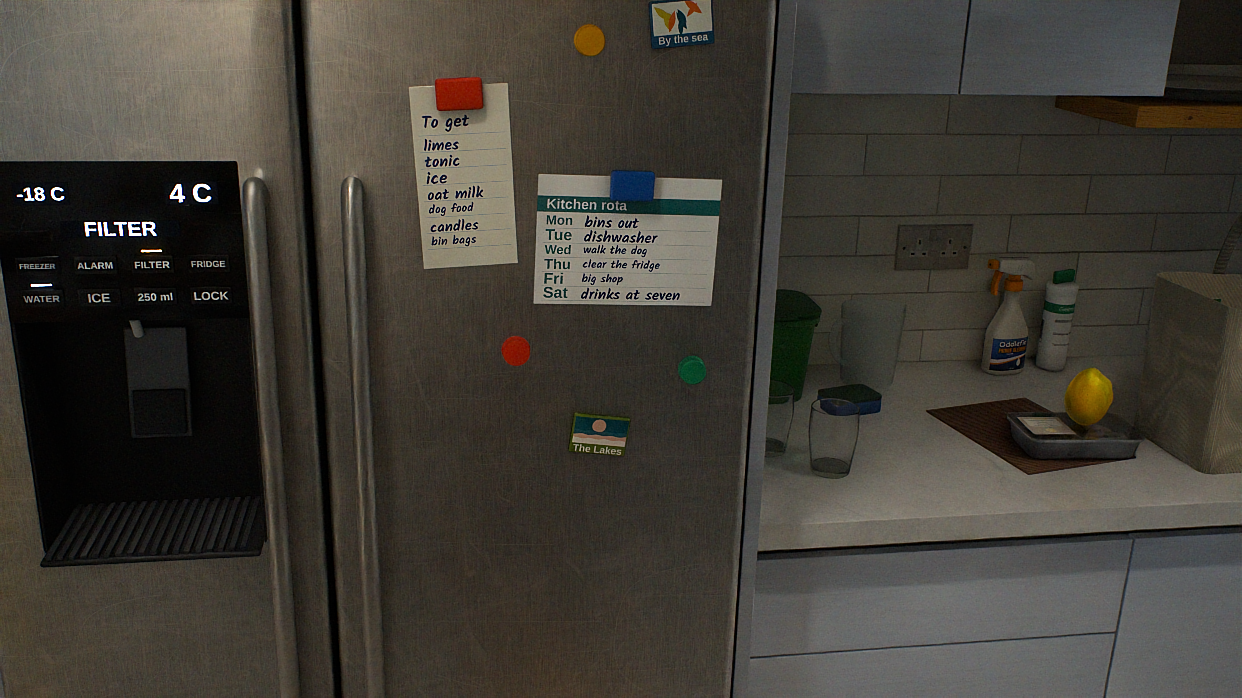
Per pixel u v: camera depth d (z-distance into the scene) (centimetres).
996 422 196.3
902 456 182.8
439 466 138.5
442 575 143.2
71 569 135.4
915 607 172.0
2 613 135.9
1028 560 172.5
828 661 172.7
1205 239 226.9
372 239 128.5
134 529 138.8
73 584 136.1
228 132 122.5
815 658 172.2
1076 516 167.1
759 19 127.4
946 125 211.0
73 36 117.2
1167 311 184.8
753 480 155.2
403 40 122.3
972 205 216.9
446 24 122.4
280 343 130.7
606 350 137.1
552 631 148.3
